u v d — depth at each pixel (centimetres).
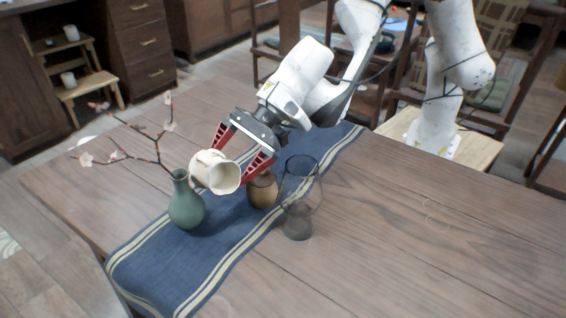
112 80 232.4
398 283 65.7
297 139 100.6
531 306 62.6
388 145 98.9
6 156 197.4
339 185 86.0
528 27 381.3
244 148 97.2
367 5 75.7
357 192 84.2
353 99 222.1
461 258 70.1
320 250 71.2
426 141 118.6
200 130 103.7
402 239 73.6
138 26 230.2
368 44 77.5
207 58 321.3
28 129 200.1
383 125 136.9
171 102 50.6
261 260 69.2
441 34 95.4
